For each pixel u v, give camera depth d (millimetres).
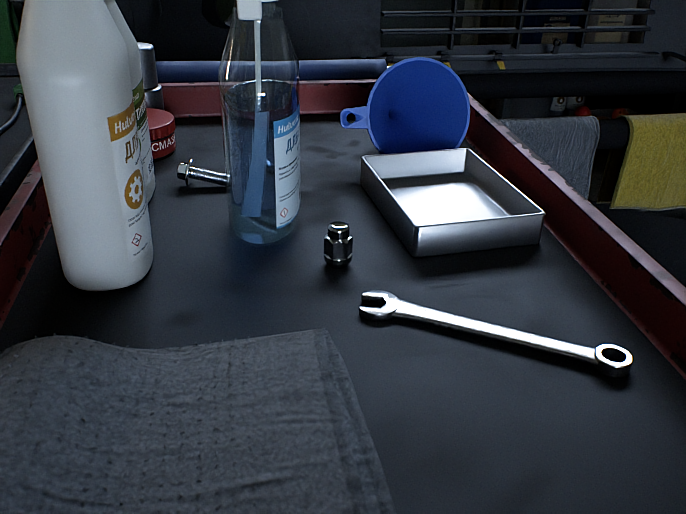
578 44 1506
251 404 352
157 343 416
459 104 687
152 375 369
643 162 1238
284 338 405
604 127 1208
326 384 365
